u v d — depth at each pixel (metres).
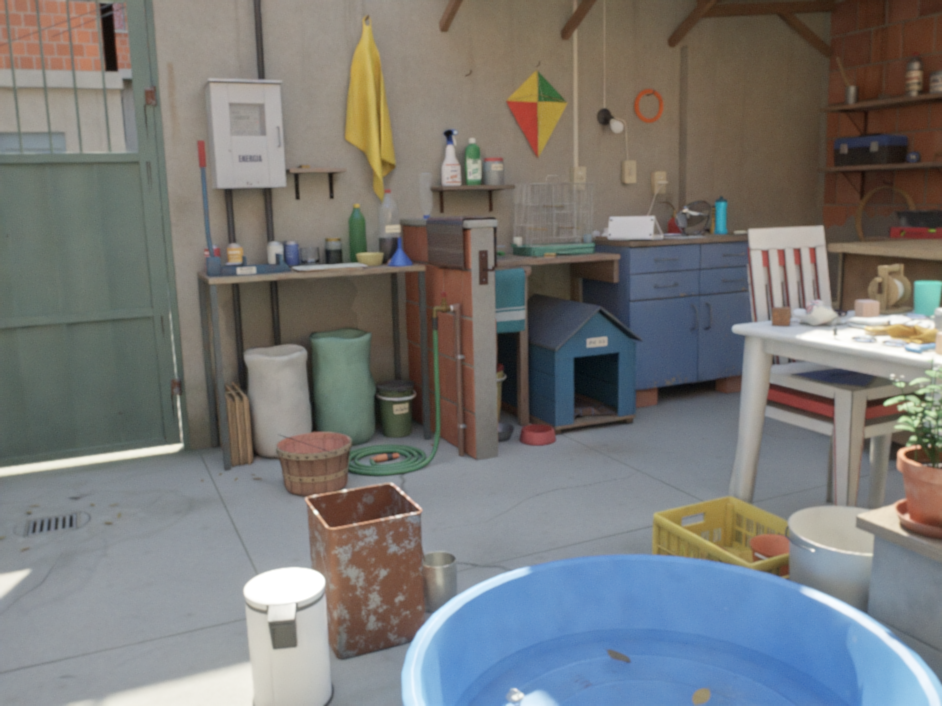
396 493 2.164
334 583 1.929
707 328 4.292
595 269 4.185
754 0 4.669
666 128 4.548
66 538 2.734
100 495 3.141
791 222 5.044
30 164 3.283
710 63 4.526
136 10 3.344
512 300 3.733
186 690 1.855
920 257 2.912
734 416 4.031
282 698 1.720
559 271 4.396
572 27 4.099
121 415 3.571
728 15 4.512
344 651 1.961
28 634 2.112
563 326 3.795
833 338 2.149
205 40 3.481
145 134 3.432
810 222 5.114
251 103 3.576
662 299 4.161
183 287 3.598
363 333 3.800
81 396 3.497
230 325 3.704
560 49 4.196
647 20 4.389
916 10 4.364
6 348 3.347
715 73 4.551
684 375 4.297
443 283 3.596
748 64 4.721
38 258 3.347
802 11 4.728
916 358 1.892
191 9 3.438
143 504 3.037
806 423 2.394
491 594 1.853
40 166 3.299
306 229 3.788
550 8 4.138
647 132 4.498
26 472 3.438
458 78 3.988
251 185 3.493
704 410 4.156
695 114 4.535
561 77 4.223
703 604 1.931
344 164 3.817
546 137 4.215
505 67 4.082
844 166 4.598
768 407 2.529
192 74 3.480
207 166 3.563
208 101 3.443
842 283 3.401
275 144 3.509
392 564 1.980
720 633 1.908
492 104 4.083
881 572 1.693
